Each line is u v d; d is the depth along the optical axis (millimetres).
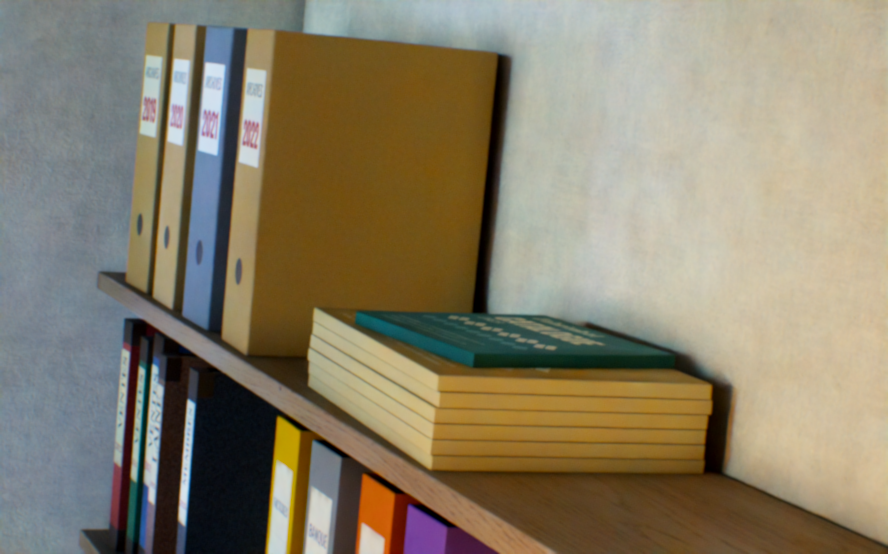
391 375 1541
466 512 1359
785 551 1294
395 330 1600
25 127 2438
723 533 1330
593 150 1784
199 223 2070
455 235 1958
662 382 1506
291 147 1880
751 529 1351
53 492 2521
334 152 1897
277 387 1760
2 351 2467
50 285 2481
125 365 2385
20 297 2467
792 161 1477
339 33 2436
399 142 1921
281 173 1880
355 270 1923
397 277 1941
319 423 1651
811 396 1438
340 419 1613
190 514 2147
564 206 1834
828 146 1433
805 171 1460
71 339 2502
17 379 2480
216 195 2017
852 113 1406
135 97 2491
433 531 1436
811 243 1448
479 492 1387
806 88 1463
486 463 1461
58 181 2466
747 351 1523
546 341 1589
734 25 1563
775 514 1407
